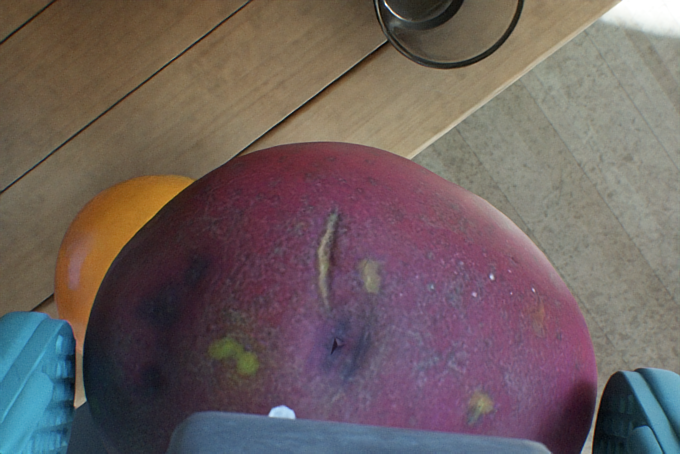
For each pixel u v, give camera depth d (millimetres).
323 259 166
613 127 1368
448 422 167
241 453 84
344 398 161
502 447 89
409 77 431
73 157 428
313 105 431
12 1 413
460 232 177
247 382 161
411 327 165
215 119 429
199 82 425
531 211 1383
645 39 1346
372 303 165
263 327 162
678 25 1346
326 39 425
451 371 167
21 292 438
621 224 1396
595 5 430
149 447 169
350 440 87
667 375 178
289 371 161
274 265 165
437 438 89
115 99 424
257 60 425
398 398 163
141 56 421
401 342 164
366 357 163
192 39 421
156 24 419
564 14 430
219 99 427
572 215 1389
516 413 174
